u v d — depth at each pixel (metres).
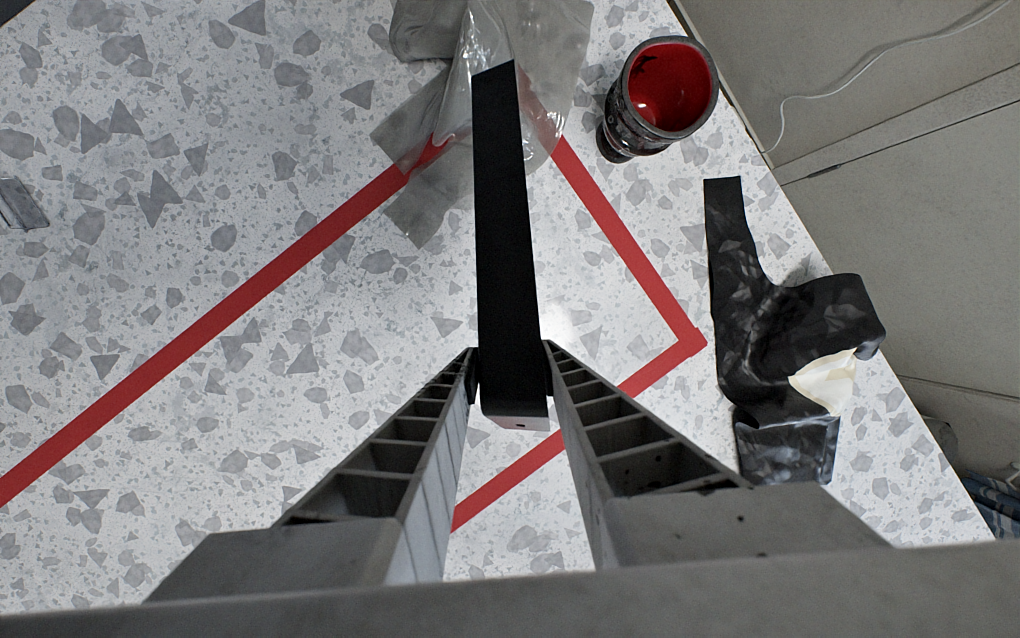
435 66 0.384
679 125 0.321
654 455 0.055
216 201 0.383
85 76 0.363
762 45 0.993
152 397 0.398
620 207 0.412
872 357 0.451
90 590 0.414
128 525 0.410
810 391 0.404
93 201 0.375
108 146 0.371
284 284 0.396
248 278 0.393
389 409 0.417
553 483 0.439
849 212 1.074
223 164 0.380
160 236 0.383
